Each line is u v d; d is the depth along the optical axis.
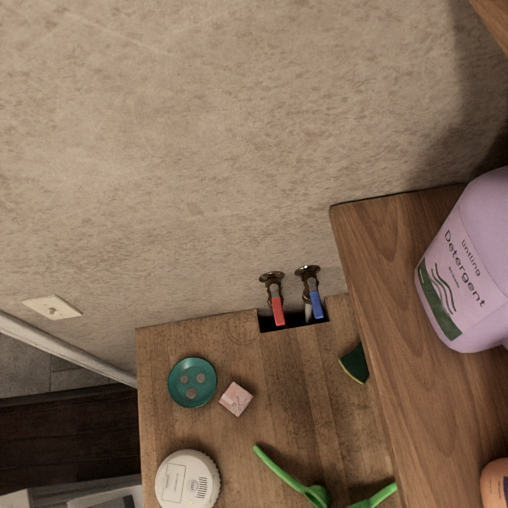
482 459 0.431
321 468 0.798
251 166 0.492
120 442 1.803
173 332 0.952
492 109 0.453
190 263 0.702
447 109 0.445
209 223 0.595
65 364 1.985
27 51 0.316
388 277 0.534
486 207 0.339
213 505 0.780
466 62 0.387
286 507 0.774
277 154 0.478
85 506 1.567
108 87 0.361
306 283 0.766
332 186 0.553
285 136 0.453
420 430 0.452
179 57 0.345
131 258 0.657
